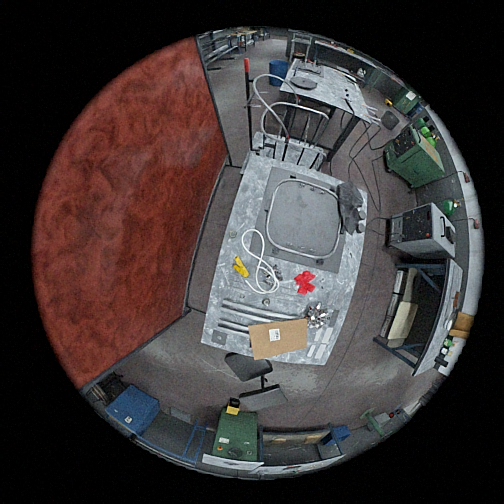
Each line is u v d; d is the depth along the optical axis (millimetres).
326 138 1599
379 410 1411
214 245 1552
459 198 654
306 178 752
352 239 748
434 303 1001
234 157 1588
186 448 738
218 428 1033
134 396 1237
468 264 545
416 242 996
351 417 1427
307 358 725
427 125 824
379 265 1537
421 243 954
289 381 1489
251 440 920
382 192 1571
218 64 1716
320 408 1457
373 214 1559
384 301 1519
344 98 725
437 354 600
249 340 731
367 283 1530
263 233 742
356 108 738
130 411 892
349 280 740
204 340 731
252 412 1460
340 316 733
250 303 738
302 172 762
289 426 1442
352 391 1465
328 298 737
